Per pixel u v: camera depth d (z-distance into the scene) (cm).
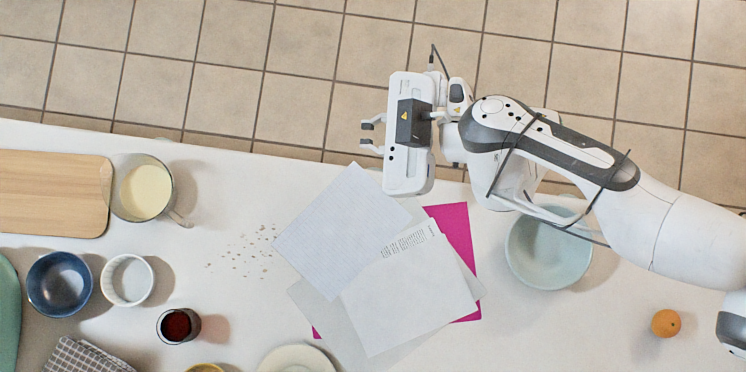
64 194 154.4
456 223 154.4
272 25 253.0
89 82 251.0
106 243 154.2
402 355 151.8
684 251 106.3
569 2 253.6
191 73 251.4
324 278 153.2
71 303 151.8
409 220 154.4
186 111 250.1
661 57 251.8
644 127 249.3
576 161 111.9
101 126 249.5
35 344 152.1
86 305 152.9
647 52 251.8
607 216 111.5
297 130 249.3
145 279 152.8
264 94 250.6
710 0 253.6
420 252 153.7
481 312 152.7
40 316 152.7
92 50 252.1
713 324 152.4
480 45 252.2
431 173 136.8
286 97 250.4
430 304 152.6
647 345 152.0
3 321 149.1
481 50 252.1
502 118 117.1
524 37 252.5
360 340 152.1
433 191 155.1
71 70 251.4
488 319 152.5
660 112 249.8
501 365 151.6
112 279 152.8
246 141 249.0
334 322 152.4
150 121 249.7
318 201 154.9
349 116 249.8
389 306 152.6
